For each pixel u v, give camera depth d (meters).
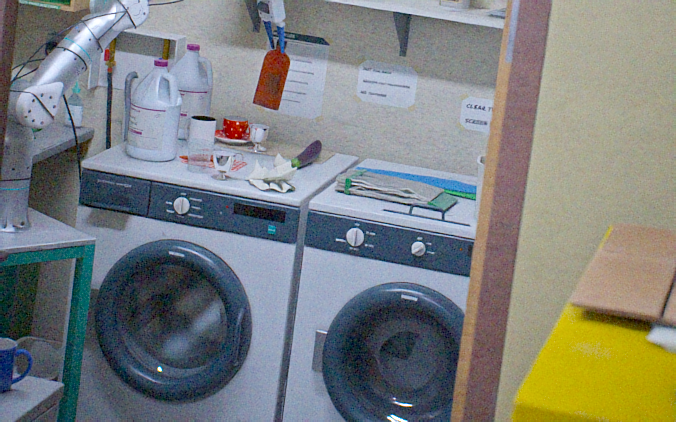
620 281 2.589
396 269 5.643
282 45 5.938
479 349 3.138
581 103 3.052
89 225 5.844
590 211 3.070
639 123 3.035
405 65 6.421
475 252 3.343
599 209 3.066
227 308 5.731
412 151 6.452
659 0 3.005
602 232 3.070
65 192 6.752
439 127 6.421
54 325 6.822
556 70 3.055
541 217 3.089
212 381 5.763
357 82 6.466
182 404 5.846
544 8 3.046
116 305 5.826
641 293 2.541
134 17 5.545
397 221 5.621
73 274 5.875
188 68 6.255
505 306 3.120
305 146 6.535
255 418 5.799
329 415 5.745
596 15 3.030
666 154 3.032
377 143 6.476
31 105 5.360
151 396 5.820
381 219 5.631
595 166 3.059
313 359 5.703
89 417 5.920
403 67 6.422
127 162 5.870
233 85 6.566
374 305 5.623
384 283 5.657
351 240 5.650
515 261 3.109
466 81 6.381
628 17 3.019
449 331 5.587
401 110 6.443
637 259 2.717
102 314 5.816
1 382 4.081
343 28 6.454
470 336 3.363
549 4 3.043
